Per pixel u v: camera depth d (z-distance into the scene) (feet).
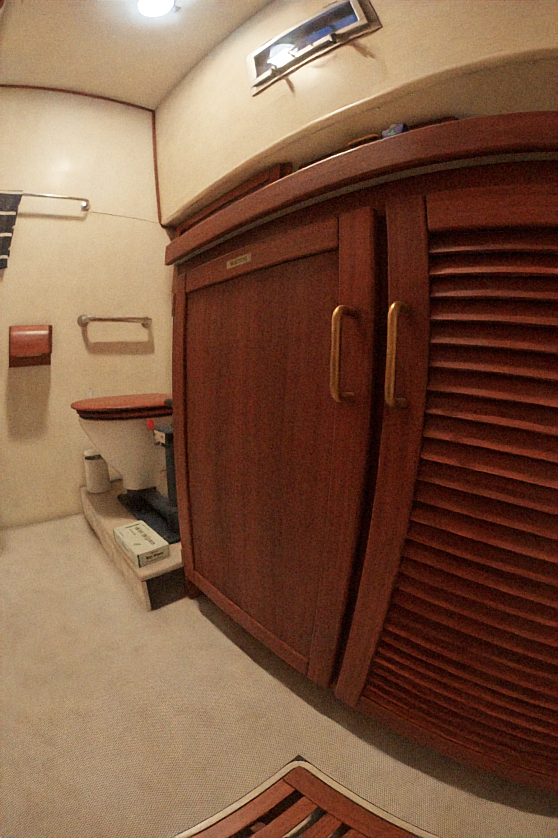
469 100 1.189
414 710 1.002
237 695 1.620
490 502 0.816
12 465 3.196
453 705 0.872
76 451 3.809
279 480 1.464
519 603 0.733
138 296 4.021
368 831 0.667
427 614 0.969
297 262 1.217
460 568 0.883
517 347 0.691
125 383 4.158
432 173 0.773
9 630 1.713
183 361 1.948
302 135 2.042
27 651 1.586
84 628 1.995
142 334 4.192
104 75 2.103
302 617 1.469
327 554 1.278
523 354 0.701
